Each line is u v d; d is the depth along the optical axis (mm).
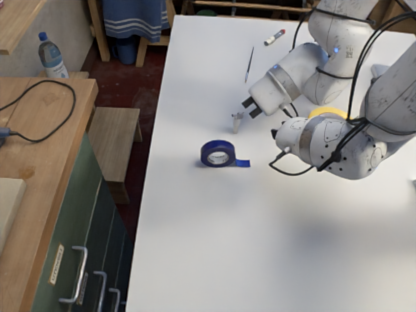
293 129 523
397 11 1687
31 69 1364
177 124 712
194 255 545
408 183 644
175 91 772
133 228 1462
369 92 390
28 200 584
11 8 932
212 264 537
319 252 555
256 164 659
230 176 640
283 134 531
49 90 754
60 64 1258
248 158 667
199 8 2383
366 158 428
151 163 651
